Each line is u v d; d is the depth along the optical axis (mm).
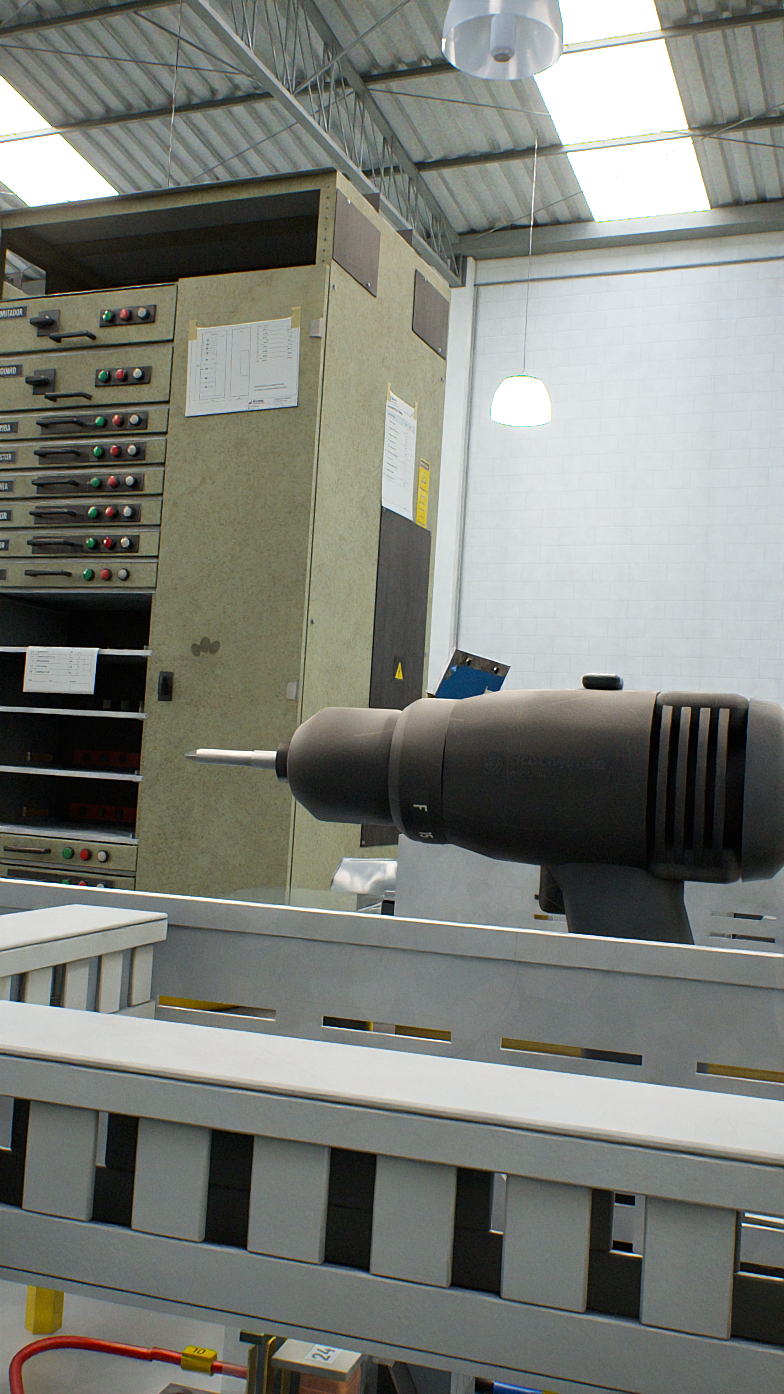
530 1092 215
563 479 14430
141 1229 219
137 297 3200
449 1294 202
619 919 461
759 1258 384
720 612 13674
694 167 13143
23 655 3547
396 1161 206
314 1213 210
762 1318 215
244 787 2988
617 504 14178
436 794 474
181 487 3111
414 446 3532
